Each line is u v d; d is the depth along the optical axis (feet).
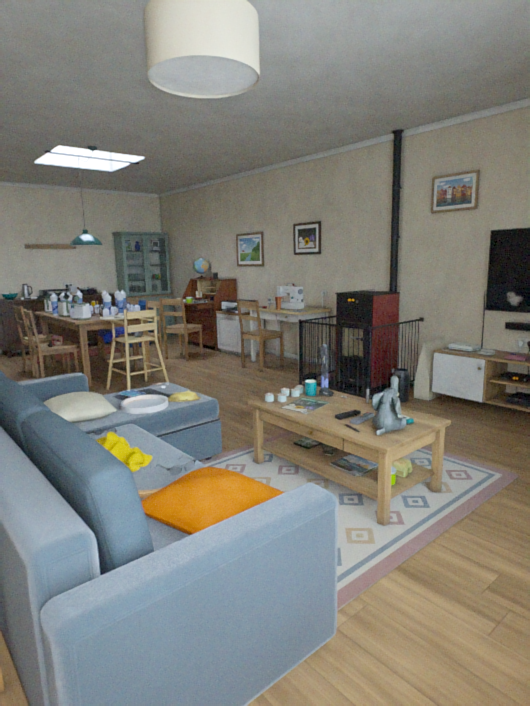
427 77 10.960
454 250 14.827
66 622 3.274
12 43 8.828
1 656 5.385
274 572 4.459
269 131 15.223
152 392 10.962
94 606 3.411
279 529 4.451
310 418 8.916
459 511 8.186
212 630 4.041
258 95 11.895
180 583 3.760
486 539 7.398
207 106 12.645
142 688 3.645
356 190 17.369
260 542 4.292
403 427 8.170
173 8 5.548
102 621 3.359
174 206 27.363
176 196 27.038
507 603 6.026
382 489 7.691
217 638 4.092
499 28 8.676
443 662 5.171
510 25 8.573
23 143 16.013
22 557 3.642
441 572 6.648
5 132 14.656
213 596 3.997
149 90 11.381
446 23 8.446
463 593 6.223
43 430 4.911
